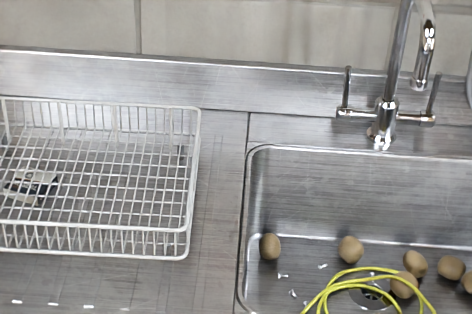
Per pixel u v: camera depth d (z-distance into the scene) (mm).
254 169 1437
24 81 1494
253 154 1408
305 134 1460
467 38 1412
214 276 1175
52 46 1471
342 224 1527
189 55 1465
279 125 1479
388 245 1545
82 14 1427
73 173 1293
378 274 1483
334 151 1425
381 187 1466
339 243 1543
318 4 1389
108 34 1449
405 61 1447
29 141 1410
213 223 1264
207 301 1137
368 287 1449
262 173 1458
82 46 1467
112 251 1150
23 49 1459
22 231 1232
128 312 1115
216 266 1191
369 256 1519
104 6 1415
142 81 1479
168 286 1153
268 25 1418
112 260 1192
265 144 1434
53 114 1476
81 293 1139
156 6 1408
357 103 1481
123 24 1435
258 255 1509
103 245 1166
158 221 1263
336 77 1449
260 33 1429
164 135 1382
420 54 1123
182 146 1365
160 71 1463
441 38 1415
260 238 1545
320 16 1402
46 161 1368
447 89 1451
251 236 1542
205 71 1457
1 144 1400
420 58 1125
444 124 1498
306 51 1446
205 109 1509
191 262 1196
